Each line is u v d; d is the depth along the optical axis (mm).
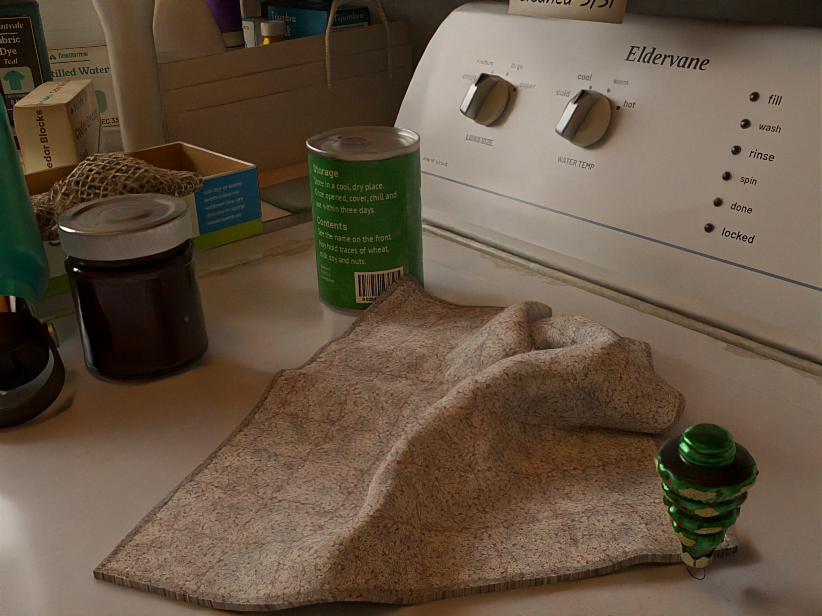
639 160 628
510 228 708
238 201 739
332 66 969
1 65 867
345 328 584
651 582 359
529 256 688
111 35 860
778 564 367
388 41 993
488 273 666
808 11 744
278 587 347
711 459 324
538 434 443
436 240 734
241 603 346
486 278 657
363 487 415
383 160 557
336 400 477
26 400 478
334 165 560
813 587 354
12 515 413
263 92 923
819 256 532
